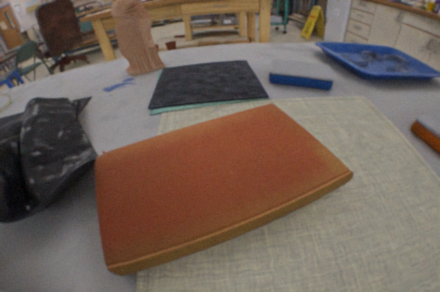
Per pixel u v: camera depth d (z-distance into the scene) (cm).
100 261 15.2
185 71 40.5
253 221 15.0
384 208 16.7
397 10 135.1
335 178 17.1
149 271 14.6
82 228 17.6
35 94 45.0
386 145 22.7
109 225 15.1
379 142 23.2
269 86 34.7
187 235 14.4
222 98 31.4
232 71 38.8
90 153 25.2
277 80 34.2
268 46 52.2
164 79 38.5
